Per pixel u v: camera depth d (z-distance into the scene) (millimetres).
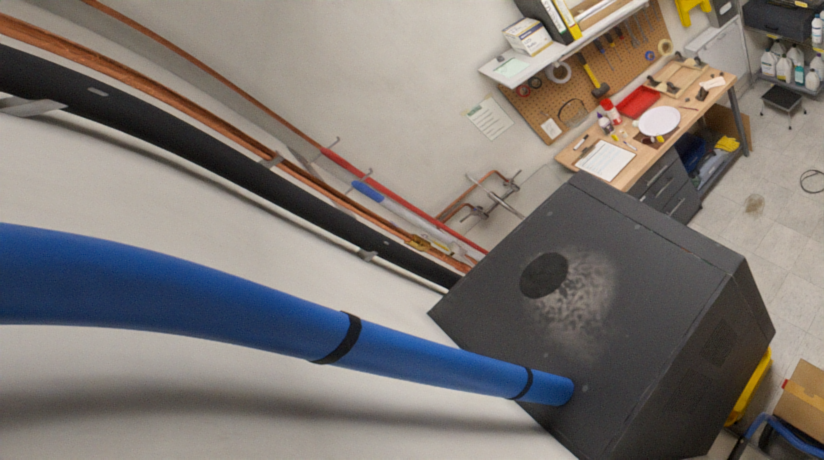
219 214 426
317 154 1135
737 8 3017
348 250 685
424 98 1391
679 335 682
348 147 1213
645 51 2345
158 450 176
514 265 764
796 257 2586
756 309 1008
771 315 2336
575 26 1626
